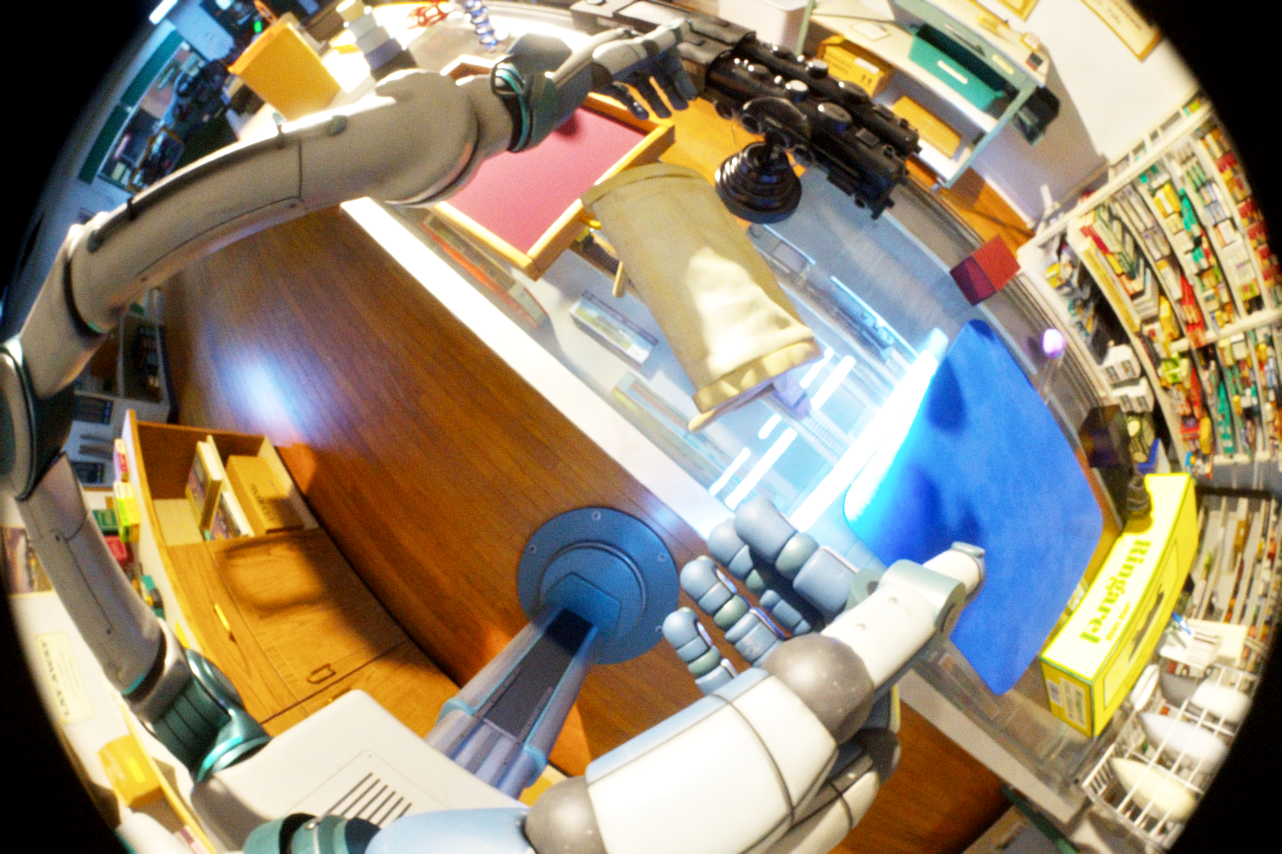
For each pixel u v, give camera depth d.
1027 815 0.754
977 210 1.290
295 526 1.252
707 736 0.050
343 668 0.895
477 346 1.399
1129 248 0.654
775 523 0.108
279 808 0.113
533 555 1.289
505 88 0.171
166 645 0.124
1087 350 1.086
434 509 1.373
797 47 1.084
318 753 0.185
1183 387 0.634
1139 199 0.462
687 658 0.124
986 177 1.275
